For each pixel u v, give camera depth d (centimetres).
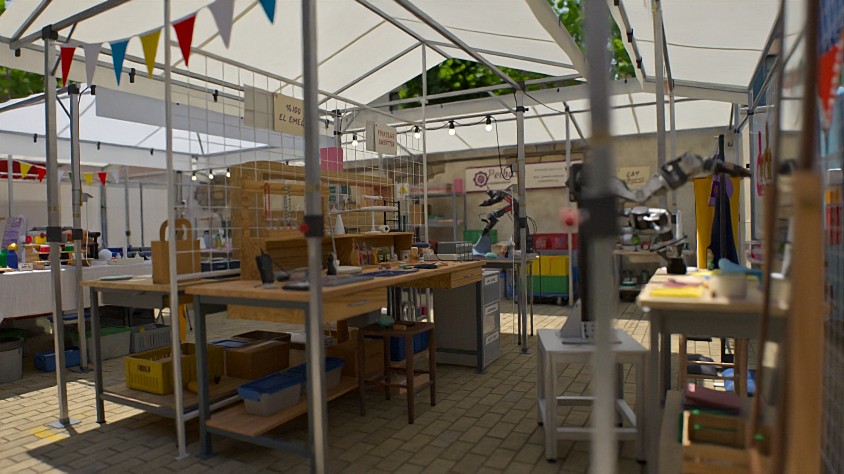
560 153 712.1
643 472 200.8
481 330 346.7
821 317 84.1
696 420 181.8
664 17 317.8
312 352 181.6
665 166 193.6
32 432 252.0
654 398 159.4
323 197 306.3
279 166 291.9
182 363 265.6
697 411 209.9
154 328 445.9
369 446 234.6
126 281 255.4
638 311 566.5
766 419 106.6
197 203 1053.7
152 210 910.6
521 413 271.0
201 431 225.4
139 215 889.4
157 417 274.3
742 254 495.0
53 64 259.6
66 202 782.6
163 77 364.6
